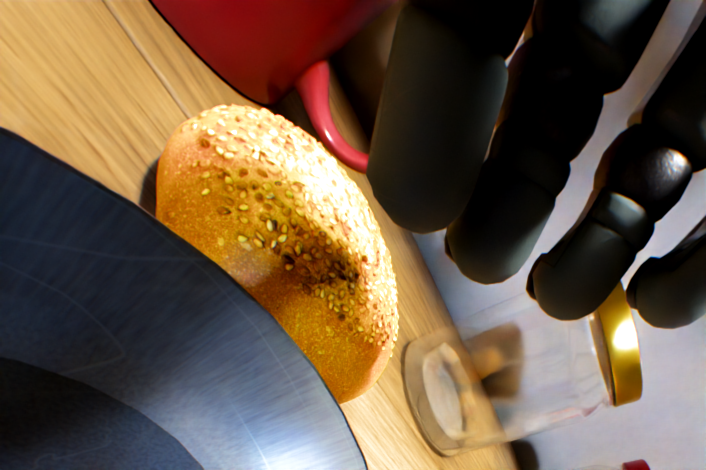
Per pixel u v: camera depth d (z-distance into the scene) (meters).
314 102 0.131
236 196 0.073
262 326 0.057
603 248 0.055
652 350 0.324
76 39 0.077
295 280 0.079
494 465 0.318
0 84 0.063
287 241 0.077
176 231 0.073
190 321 0.055
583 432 0.405
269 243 0.076
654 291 0.057
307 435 0.069
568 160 0.050
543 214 0.052
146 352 0.059
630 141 0.050
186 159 0.073
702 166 0.052
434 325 0.256
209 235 0.073
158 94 0.092
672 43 0.192
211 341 0.058
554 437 0.415
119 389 0.062
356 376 0.103
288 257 0.077
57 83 0.072
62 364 0.056
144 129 0.086
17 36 0.067
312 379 0.063
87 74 0.077
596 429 0.400
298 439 0.070
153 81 0.092
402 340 0.198
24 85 0.067
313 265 0.081
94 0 0.083
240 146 0.075
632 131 0.050
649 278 0.058
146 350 0.059
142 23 0.093
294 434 0.070
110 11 0.088
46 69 0.070
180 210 0.072
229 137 0.075
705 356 0.324
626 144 0.051
